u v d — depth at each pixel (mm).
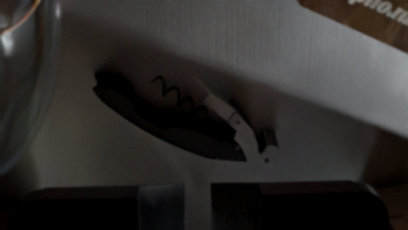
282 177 317
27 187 297
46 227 101
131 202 100
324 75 287
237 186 126
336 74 287
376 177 327
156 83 276
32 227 100
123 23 258
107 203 100
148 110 280
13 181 294
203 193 315
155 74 274
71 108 277
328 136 306
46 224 100
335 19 256
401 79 294
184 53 270
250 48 273
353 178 324
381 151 317
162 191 130
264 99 289
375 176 326
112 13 255
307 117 298
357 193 101
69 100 274
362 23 259
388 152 318
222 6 261
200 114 288
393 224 305
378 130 309
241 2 261
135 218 101
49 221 100
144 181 305
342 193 101
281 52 277
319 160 314
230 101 285
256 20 266
